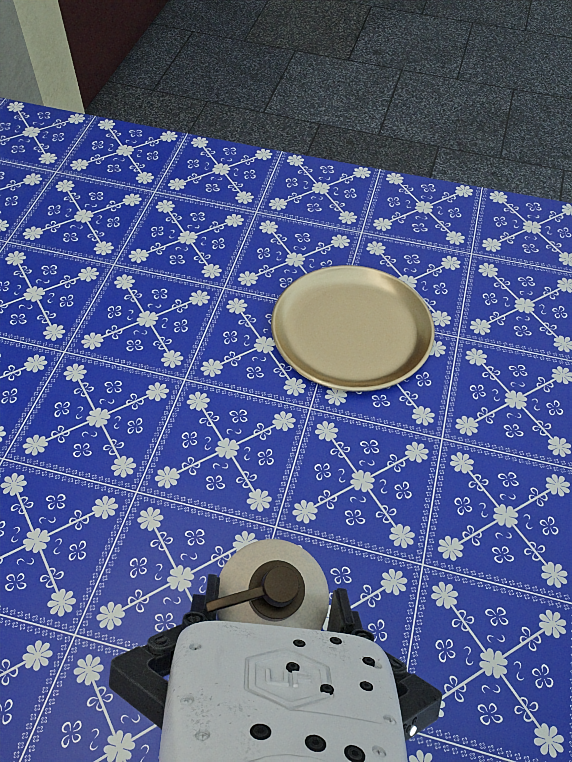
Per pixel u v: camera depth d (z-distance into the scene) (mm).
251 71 2575
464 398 705
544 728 534
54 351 727
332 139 2358
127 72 2551
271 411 691
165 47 2650
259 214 854
